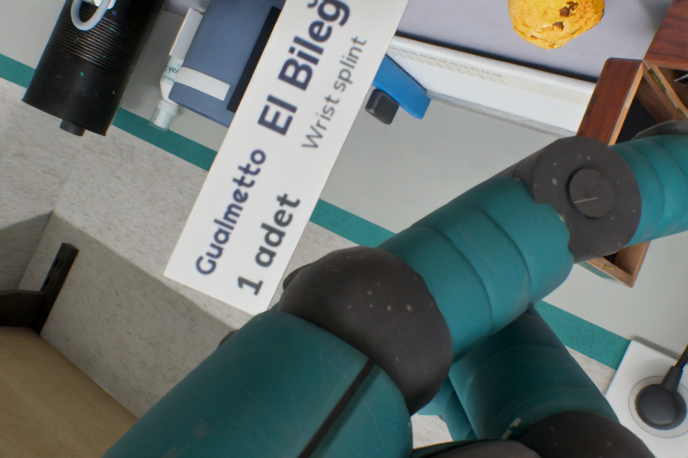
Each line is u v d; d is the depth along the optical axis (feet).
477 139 2.394
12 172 3.263
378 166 2.576
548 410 0.227
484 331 0.232
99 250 3.268
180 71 2.203
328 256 0.231
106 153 3.388
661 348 1.976
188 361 2.851
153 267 3.065
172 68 2.970
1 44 3.007
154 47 3.366
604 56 1.435
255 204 0.808
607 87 1.092
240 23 2.099
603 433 0.213
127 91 3.402
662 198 0.264
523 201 0.243
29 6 3.038
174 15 3.339
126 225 3.210
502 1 1.382
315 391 0.189
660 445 1.906
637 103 1.199
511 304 0.235
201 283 0.810
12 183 3.283
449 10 1.566
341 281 0.214
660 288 2.009
